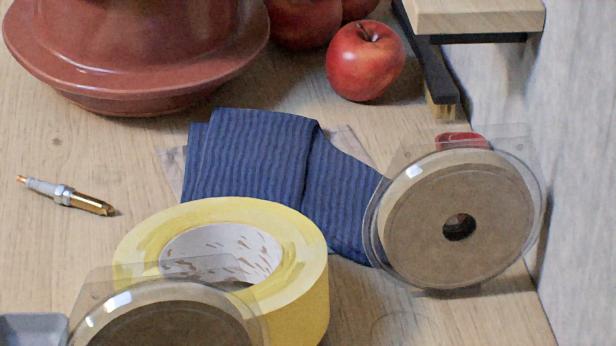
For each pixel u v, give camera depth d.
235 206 0.988
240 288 1.001
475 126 1.168
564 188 0.945
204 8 1.124
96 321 0.822
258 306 0.894
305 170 1.094
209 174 1.085
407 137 1.160
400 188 0.944
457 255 0.978
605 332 0.876
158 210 1.069
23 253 1.023
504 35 1.011
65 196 1.060
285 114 1.142
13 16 1.193
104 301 0.815
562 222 0.952
